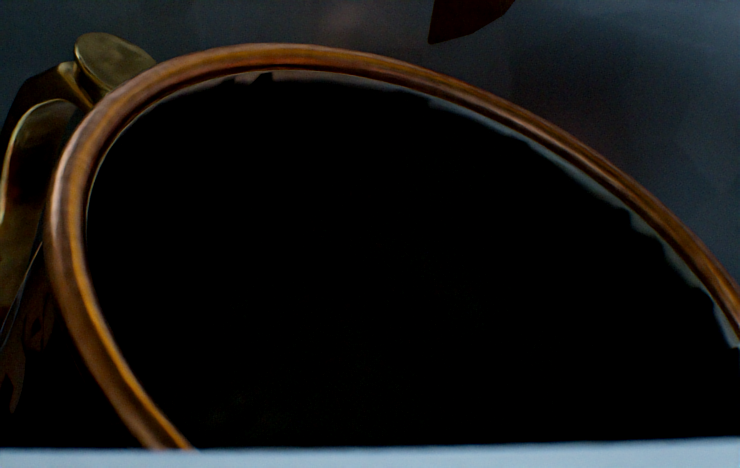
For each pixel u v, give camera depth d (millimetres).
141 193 138
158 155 132
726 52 146
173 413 176
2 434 103
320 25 160
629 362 136
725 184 151
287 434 180
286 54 131
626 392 138
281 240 159
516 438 158
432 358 165
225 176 146
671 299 128
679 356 127
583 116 154
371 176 149
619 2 148
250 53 129
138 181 134
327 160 147
